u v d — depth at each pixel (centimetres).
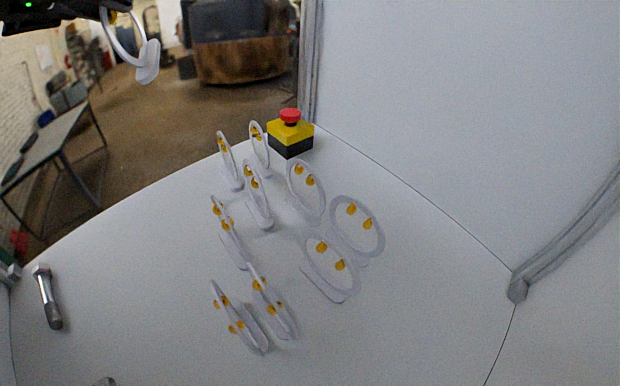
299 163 27.2
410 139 33.3
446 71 22.8
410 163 35.4
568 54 7.5
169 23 800.6
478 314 20.6
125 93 344.9
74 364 11.4
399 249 28.4
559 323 9.0
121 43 688.4
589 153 9.5
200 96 288.6
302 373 17.5
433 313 21.7
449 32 19.2
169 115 246.4
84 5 6.4
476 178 26.1
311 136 41.4
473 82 20.4
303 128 39.1
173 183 35.4
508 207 22.8
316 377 17.2
